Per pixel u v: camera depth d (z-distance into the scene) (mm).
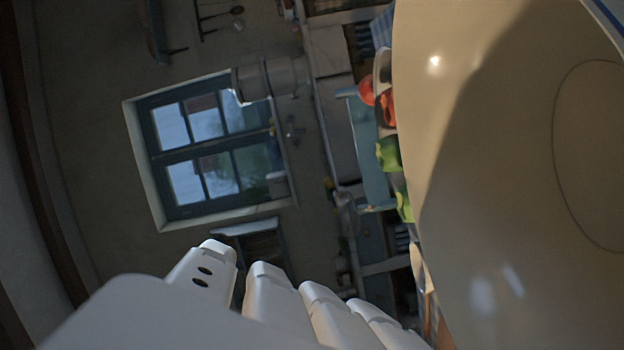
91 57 2295
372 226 2026
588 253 203
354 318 96
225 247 126
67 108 2357
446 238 301
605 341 149
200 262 85
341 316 93
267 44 2348
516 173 277
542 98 236
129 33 2283
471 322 251
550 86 224
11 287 1583
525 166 269
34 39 2182
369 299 2119
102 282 2648
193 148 2708
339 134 1894
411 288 2496
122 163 2464
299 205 2572
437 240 303
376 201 1002
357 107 944
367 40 1835
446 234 302
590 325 169
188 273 74
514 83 249
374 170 993
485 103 277
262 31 2329
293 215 2584
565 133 225
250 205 2788
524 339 211
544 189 256
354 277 2213
